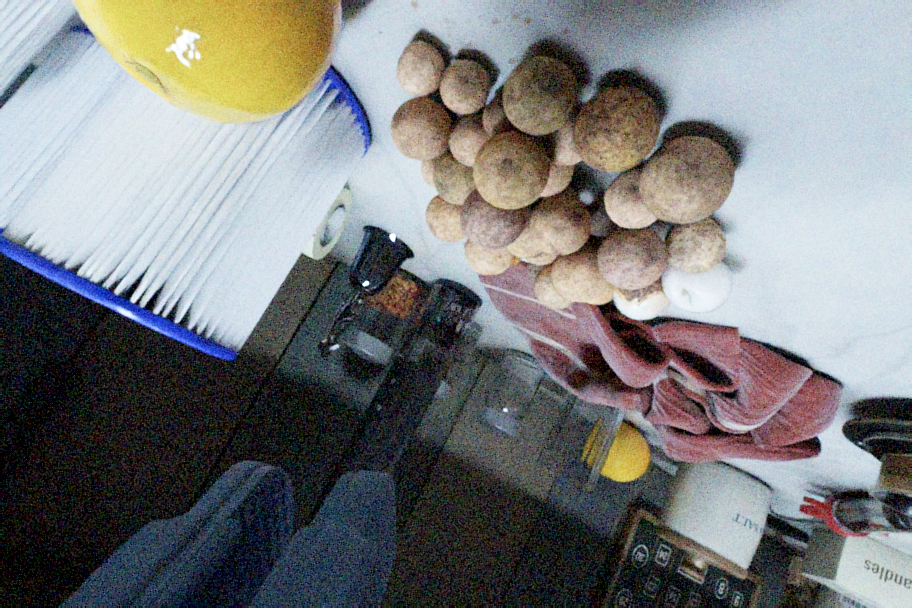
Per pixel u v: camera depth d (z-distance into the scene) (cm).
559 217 18.9
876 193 14.9
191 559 8.5
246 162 20.4
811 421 26.7
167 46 13.1
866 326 21.0
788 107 13.7
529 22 15.1
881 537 52.2
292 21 13.7
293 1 13.5
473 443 63.6
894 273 17.5
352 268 39.6
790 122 14.1
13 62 21.1
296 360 53.3
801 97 13.3
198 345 20.6
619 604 73.7
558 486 69.9
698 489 55.0
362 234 42.9
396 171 28.8
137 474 46.9
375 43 19.4
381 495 10.4
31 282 43.3
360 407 56.6
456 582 62.5
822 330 22.7
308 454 53.9
